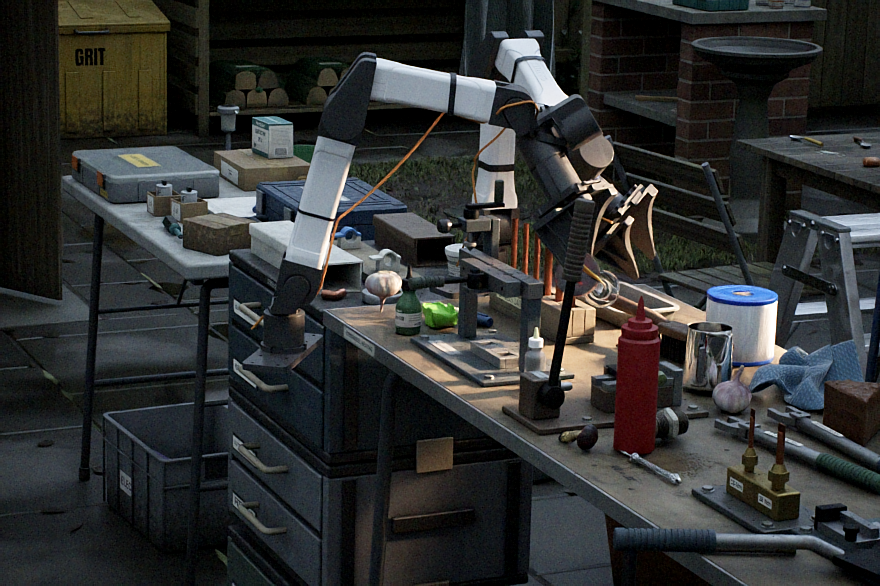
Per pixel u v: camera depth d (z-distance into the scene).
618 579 4.843
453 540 4.035
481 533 4.055
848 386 3.077
